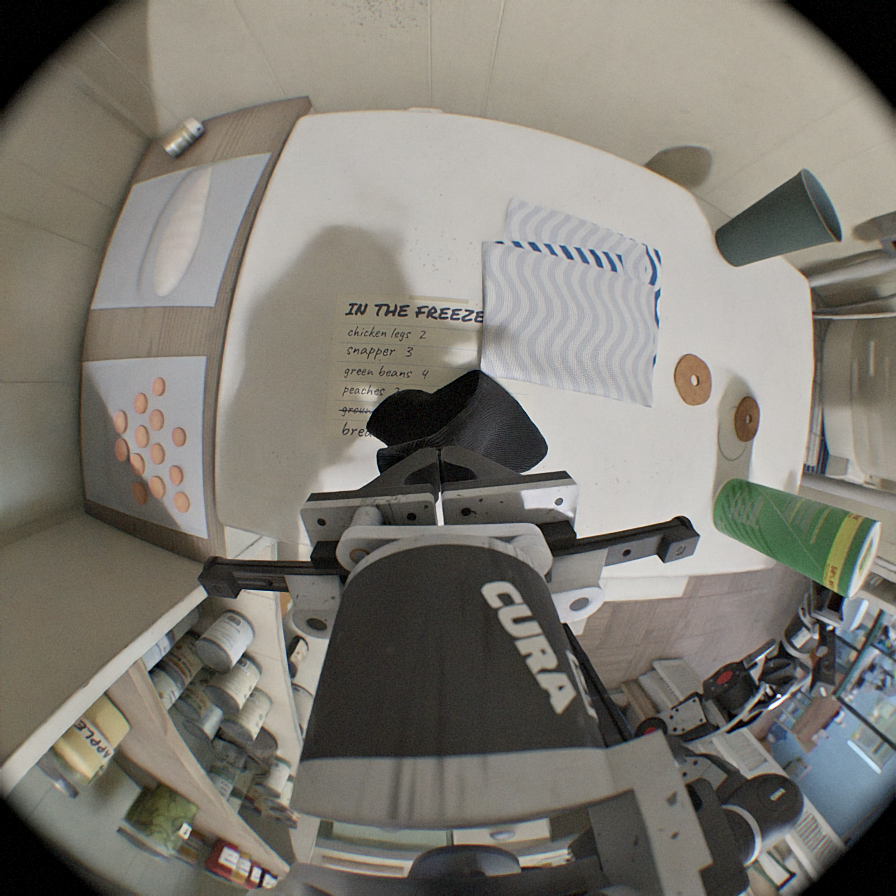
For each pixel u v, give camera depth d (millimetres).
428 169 213
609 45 113
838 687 735
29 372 163
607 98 187
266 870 251
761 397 254
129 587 203
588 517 263
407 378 241
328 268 225
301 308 229
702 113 147
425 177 214
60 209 121
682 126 181
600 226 224
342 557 76
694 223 223
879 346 177
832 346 280
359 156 208
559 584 75
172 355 255
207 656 362
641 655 1399
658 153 243
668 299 236
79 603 146
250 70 149
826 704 1163
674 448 257
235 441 243
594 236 225
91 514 276
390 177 213
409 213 220
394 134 204
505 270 226
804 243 127
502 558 63
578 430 251
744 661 262
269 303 227
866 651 640
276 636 459
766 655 245
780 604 1456
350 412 243
